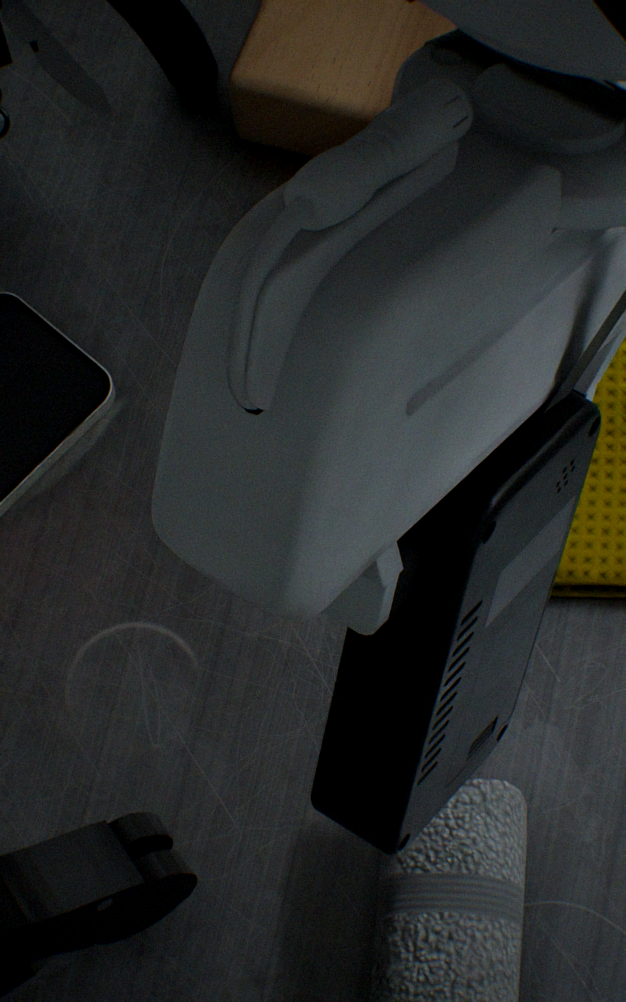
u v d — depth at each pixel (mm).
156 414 846
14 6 819
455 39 428
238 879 763
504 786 723
